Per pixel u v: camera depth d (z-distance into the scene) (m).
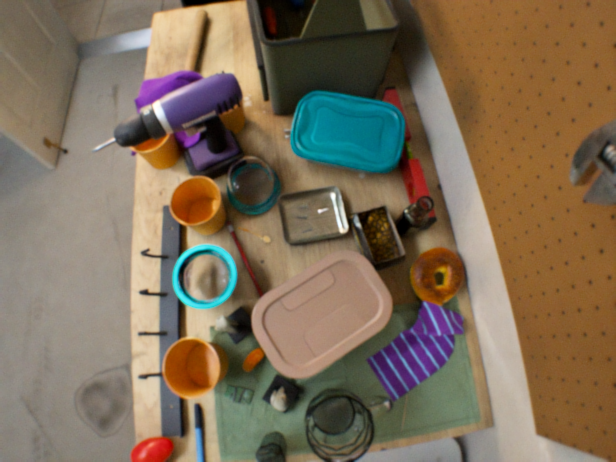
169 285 0.602
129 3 2.078
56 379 1.330
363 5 0.673
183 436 0.523
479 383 0.547
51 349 1.372
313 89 0.654
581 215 0.298
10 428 1.248
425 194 0.603
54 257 1.510
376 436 0.522
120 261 1.505
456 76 0.504
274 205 0.654
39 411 1.281
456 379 0.549
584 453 0.320
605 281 0.273
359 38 0.545
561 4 0.274
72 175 1.651
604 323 0.275
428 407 0.536
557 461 0.365
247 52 0.780
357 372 0.556
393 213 0.647
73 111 1.785
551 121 0.322
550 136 0.328
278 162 0.683
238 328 0.566
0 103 1.250
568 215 0.316
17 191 1.627
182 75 0.677
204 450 0.516
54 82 1.652
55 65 1.657
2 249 1.523
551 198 0.339
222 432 0.525
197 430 0.517
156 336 0.576
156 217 0.647
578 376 0.309
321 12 0.483
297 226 0.637
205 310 0.591
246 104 0.729
